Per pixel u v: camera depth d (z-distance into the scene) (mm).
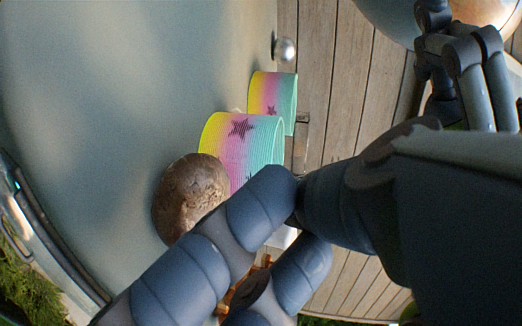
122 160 74
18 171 70
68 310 471
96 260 64
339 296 1242
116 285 75
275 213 55
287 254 60
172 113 104
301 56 587
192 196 90
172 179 89
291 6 519
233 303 55
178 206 87
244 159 128
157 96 90
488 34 50
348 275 1090
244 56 202
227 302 166
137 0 65
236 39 176
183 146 119
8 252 256
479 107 61
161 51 87
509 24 56
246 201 54
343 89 601
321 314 1434
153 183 95
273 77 226
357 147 686
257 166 125
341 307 1325
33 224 75
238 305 51
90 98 55
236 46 178
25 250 331
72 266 105
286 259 58
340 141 694
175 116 107
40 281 374
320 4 493
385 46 493
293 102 278
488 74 58
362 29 492
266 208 54
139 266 87
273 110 224
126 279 78
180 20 96
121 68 66
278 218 56
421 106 510
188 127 121
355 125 648
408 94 536
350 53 538
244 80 212
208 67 135
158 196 90
